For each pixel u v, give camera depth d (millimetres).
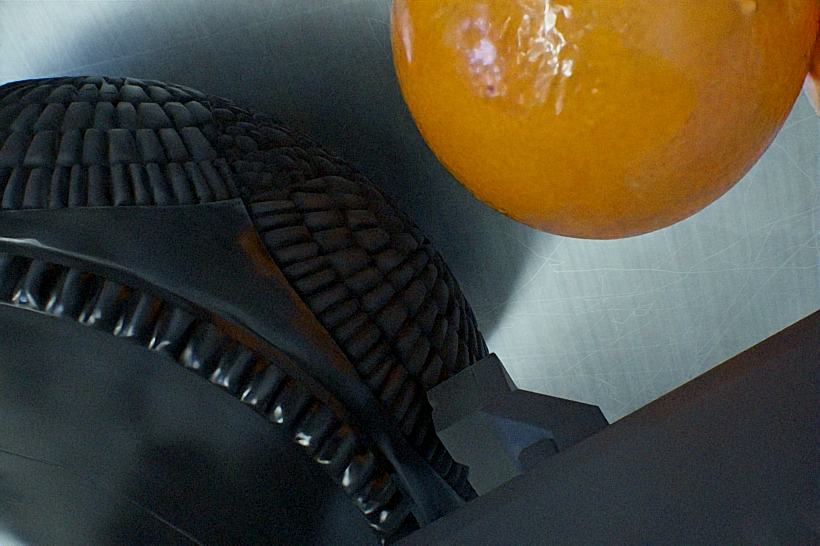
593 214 144
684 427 95
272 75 210
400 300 155
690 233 217
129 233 134
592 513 92
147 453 125
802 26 131
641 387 246
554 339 241
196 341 129
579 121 129
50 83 163
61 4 208
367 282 151
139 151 147
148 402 126
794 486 81
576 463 100
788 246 215
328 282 145
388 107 210
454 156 149
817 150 201
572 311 235
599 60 123
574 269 228
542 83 128
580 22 122
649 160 132
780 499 81
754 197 210
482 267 231
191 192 141
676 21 121
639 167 133
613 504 92
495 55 130
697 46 123
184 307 131
